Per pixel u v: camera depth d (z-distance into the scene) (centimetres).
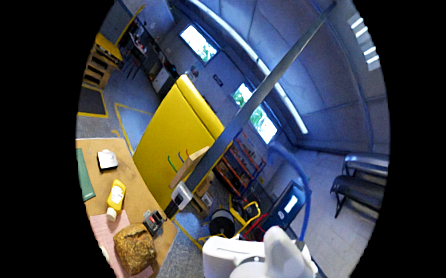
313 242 141.0
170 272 65.7
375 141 95.9
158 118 97.3
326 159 241.8
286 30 187.0
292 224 219.9
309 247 141.0
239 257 13.4
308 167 297.6
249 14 233.1
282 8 153.3
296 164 8.7
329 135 254.2
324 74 171.7
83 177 11.8
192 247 116.8
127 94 169.2
